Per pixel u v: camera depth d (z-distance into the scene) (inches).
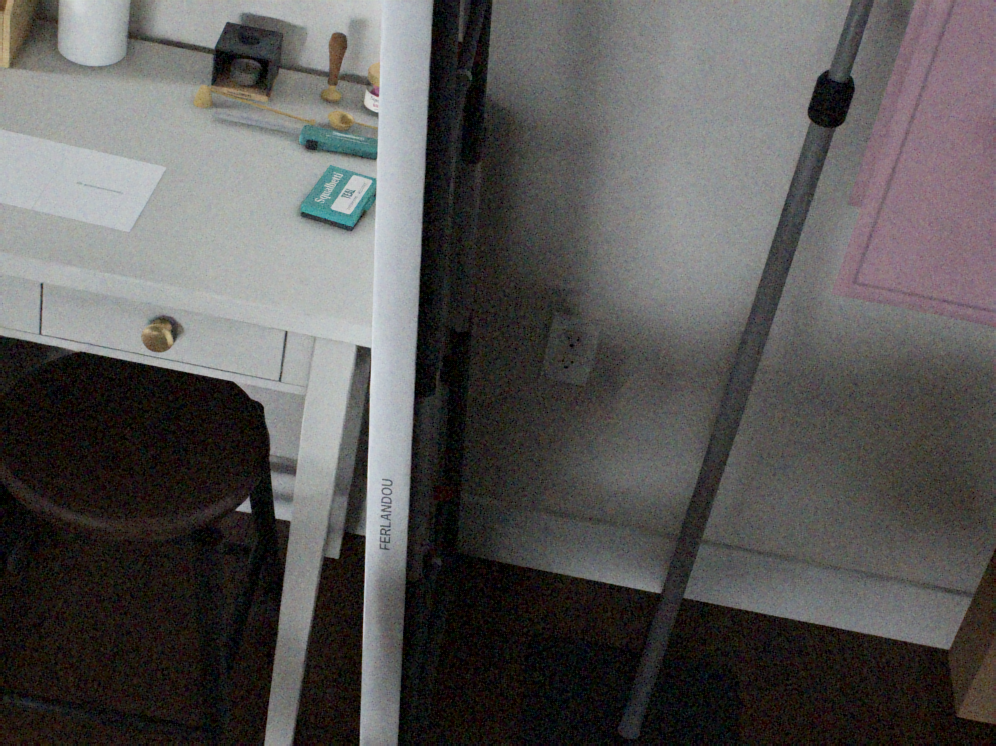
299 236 81.19
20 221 78.54
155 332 78.17
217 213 81.51
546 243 97.90
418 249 68.83
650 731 101.88
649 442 104.97
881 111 80.05
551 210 96.70
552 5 89.96
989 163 77.76
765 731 103.55
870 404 101.96
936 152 77.72
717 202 95.46
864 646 110.30
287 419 106.52
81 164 82.68
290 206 82.92
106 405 88.42
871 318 98.68
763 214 95.61
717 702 104.45
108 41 88.91
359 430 102.41
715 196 95.27
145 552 106.30
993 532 106.37
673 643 107.77
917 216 79.59
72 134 84.52
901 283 81.62
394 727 83.86
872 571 108.95
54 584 103.15
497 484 107.83
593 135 93.89
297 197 83.59
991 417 101.68
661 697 104.02
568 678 103.96
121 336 79.99
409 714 85.42
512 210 96.92
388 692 82.51
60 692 97.21
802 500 106.35
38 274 76.98
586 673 104.49
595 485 107.17
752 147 93.41
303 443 82.18
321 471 83.02
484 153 95.10
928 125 77.02
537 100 93.04
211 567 84.53
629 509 107.97
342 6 91.06
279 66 93.32
